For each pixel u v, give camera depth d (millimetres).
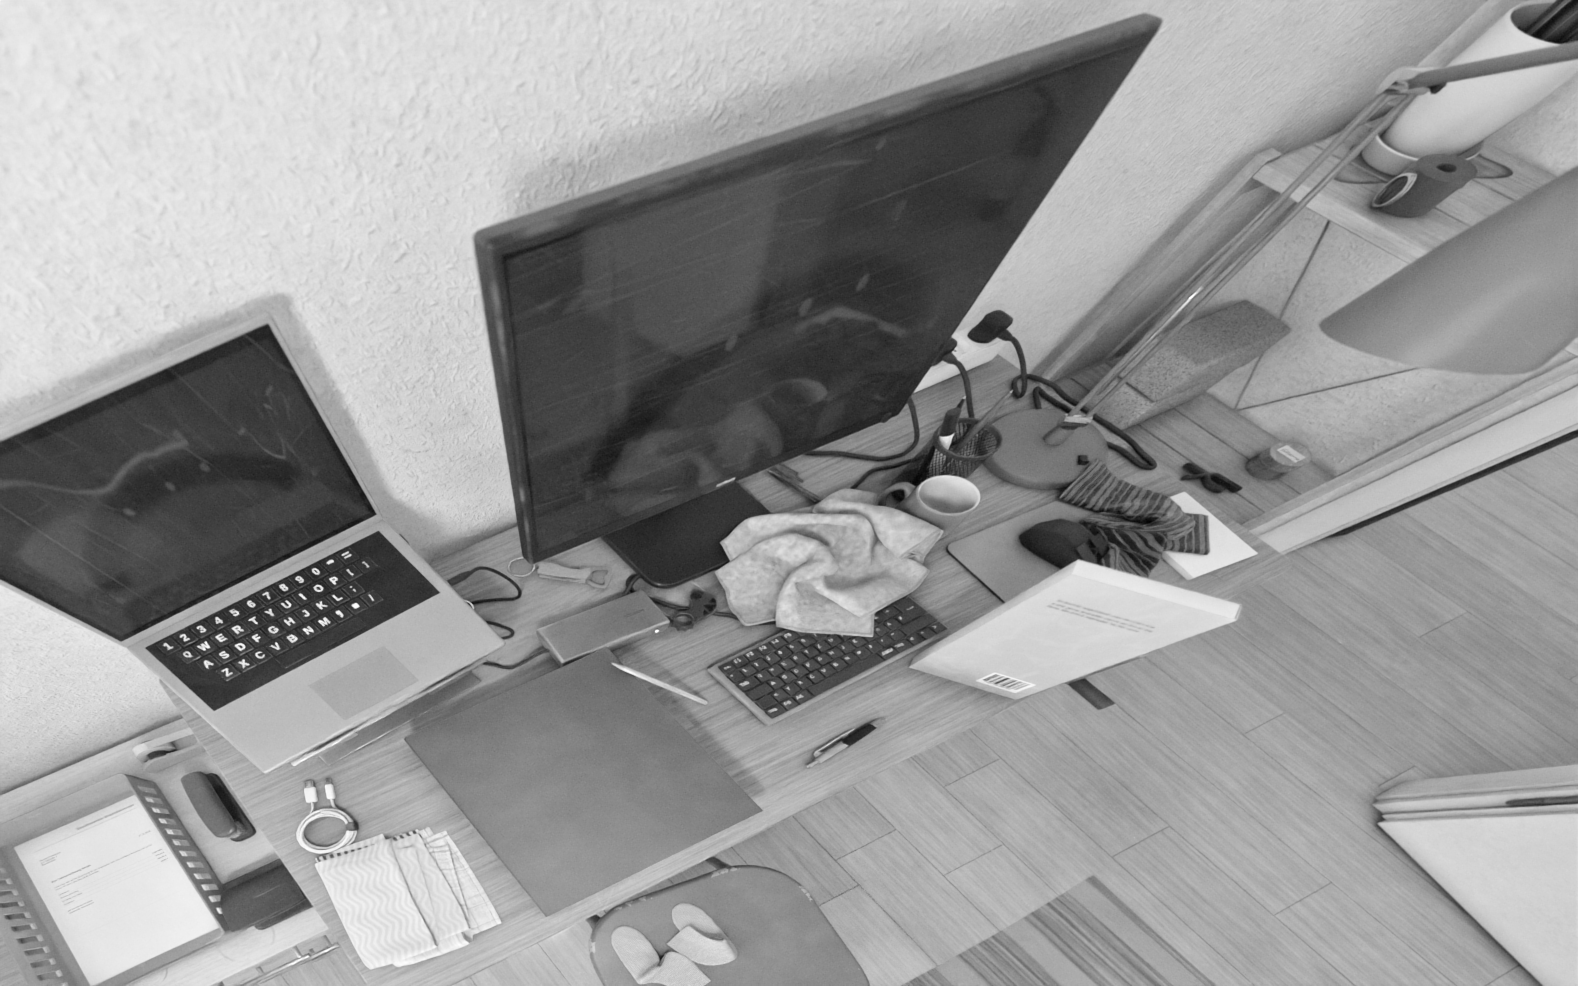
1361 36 673
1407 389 948
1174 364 970
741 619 707
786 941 886
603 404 450
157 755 792
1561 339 360
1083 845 1351
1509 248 343
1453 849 1250
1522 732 1400
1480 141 711
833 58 440
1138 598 472
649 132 430
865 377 573
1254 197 896
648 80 400
